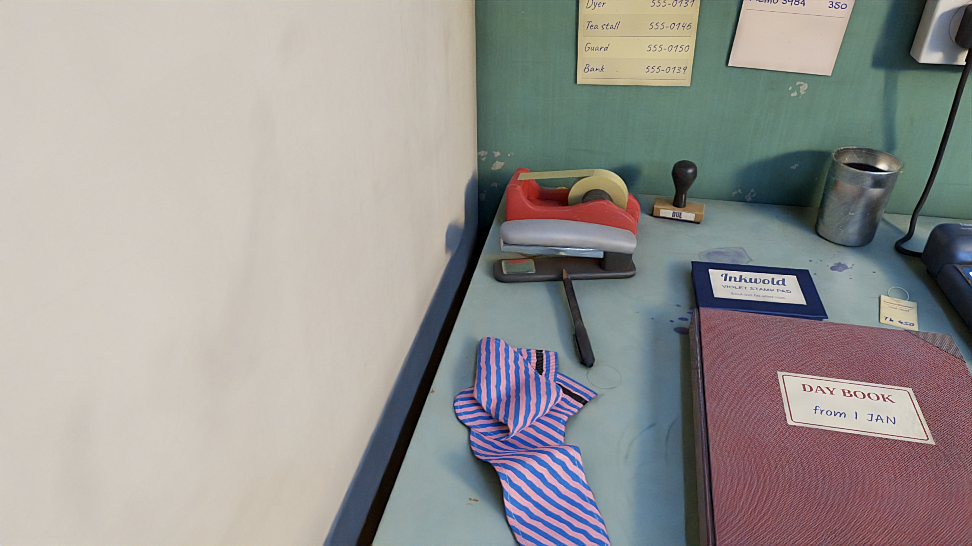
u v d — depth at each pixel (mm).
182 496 312
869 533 439
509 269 731
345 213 473
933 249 710
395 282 604
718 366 572
